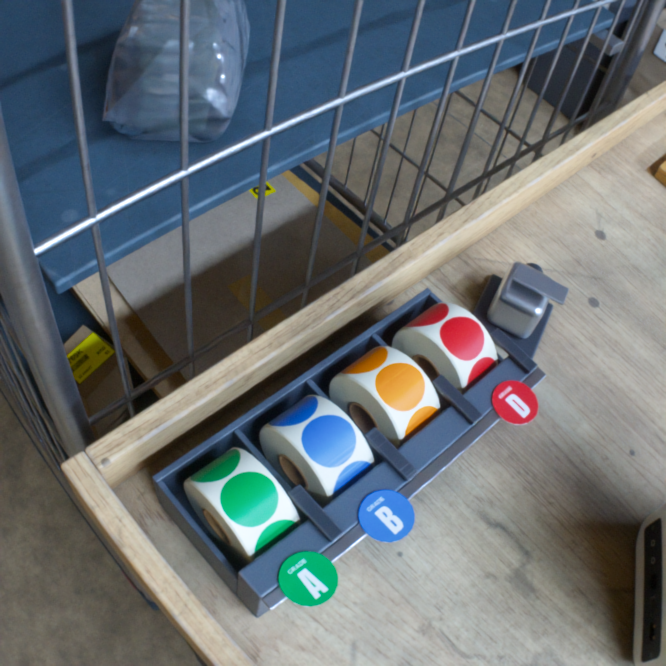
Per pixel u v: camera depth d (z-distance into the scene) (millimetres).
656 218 671
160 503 434
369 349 492
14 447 1323
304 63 573
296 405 427
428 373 488
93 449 418
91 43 564
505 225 630
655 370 557
